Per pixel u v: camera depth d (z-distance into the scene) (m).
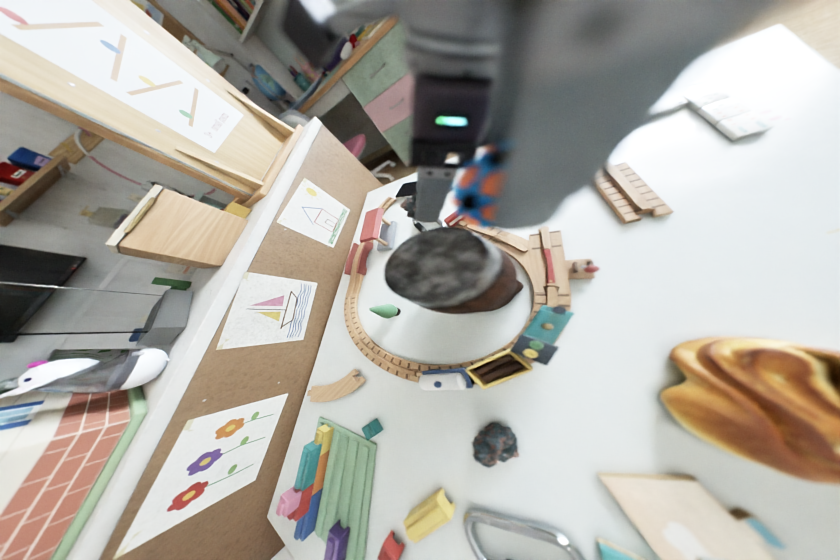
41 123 1.051
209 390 0.301
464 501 0.216
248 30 1.021
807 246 0.165
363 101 1.120
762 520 0.133
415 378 0.292
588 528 0.168
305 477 0.285
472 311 0.184
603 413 0.188
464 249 0.147
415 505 0.238
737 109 0.219
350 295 0.444
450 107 0.102
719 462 0.149
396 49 0.891
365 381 0.346
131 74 0.300
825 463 0.111
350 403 0.345
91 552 0.214
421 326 0.330
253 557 0.337
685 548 0.139
